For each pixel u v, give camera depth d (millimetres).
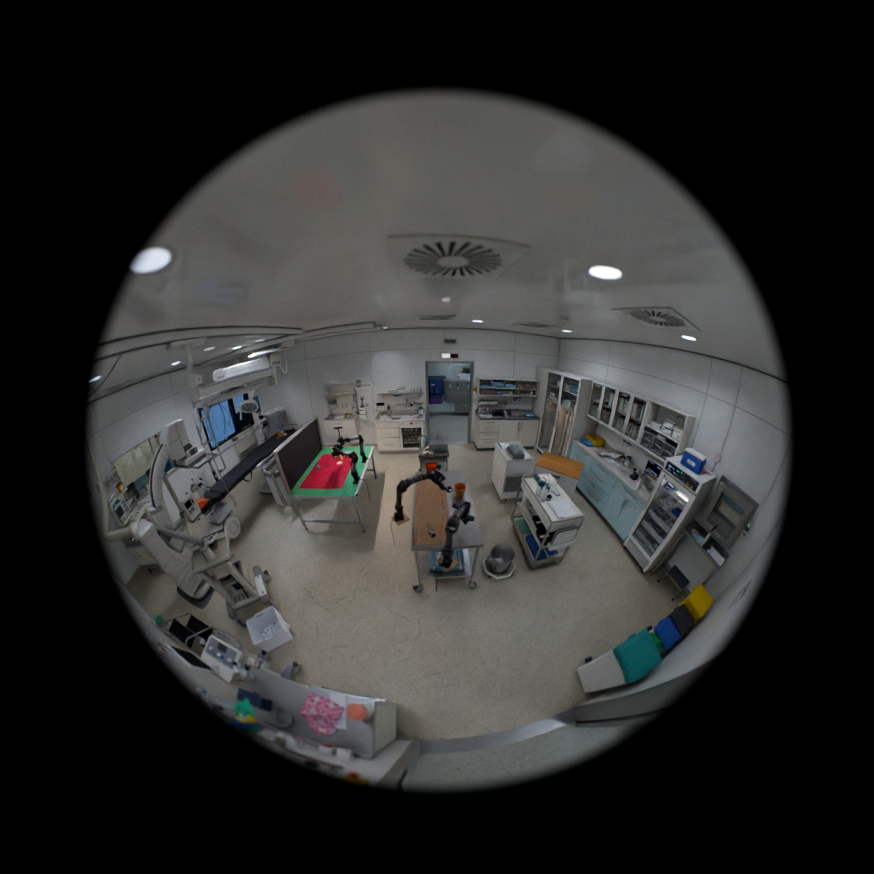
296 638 1362
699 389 1444
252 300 924
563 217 376
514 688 1037
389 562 2535
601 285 851
